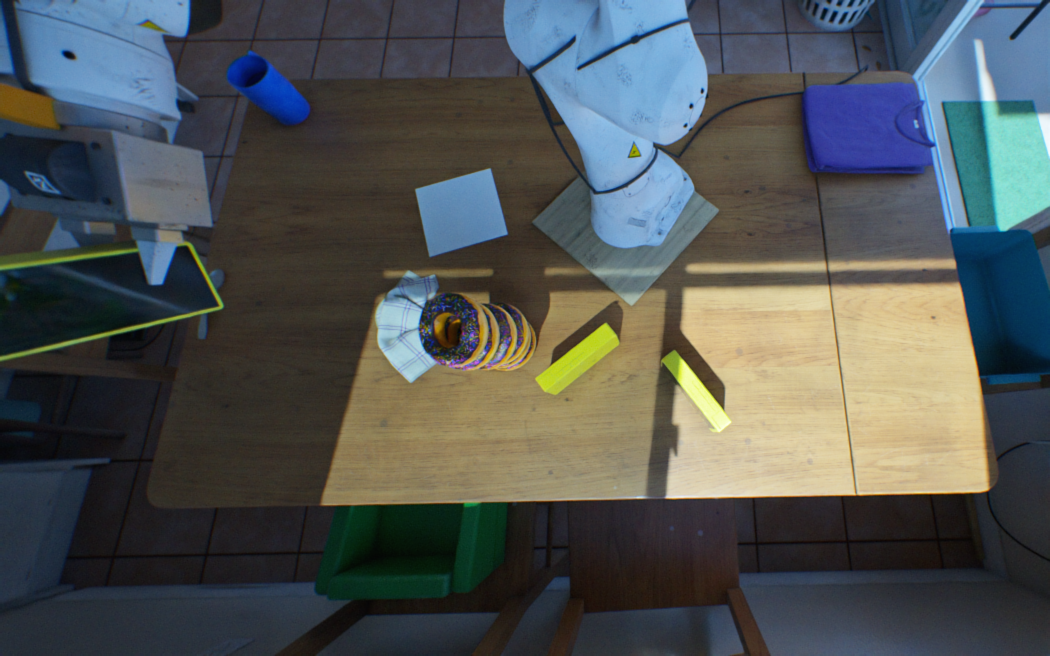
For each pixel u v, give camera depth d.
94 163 0.301
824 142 0.781
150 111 0.330
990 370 0.997
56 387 1.440
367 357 0.707
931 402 0.692
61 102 0.292
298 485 0.657
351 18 1.835
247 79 0.764
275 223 0.768
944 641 0.898
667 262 0.740
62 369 0.742
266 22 1.829
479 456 0.668
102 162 0.301
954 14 1.433
